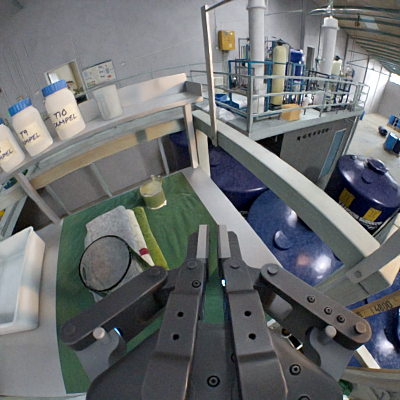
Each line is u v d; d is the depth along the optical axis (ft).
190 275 0.249
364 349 0.741
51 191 11.492
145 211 1.461
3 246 1.003
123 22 9.504
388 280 0.352
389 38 11.052
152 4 9.287
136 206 1.516
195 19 11.608
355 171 8.868
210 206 1.440
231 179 9.465
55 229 1.385
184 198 1.529
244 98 14.195
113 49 10.793
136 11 9.246
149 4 9.195
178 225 1.325
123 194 1.653
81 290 0.954
